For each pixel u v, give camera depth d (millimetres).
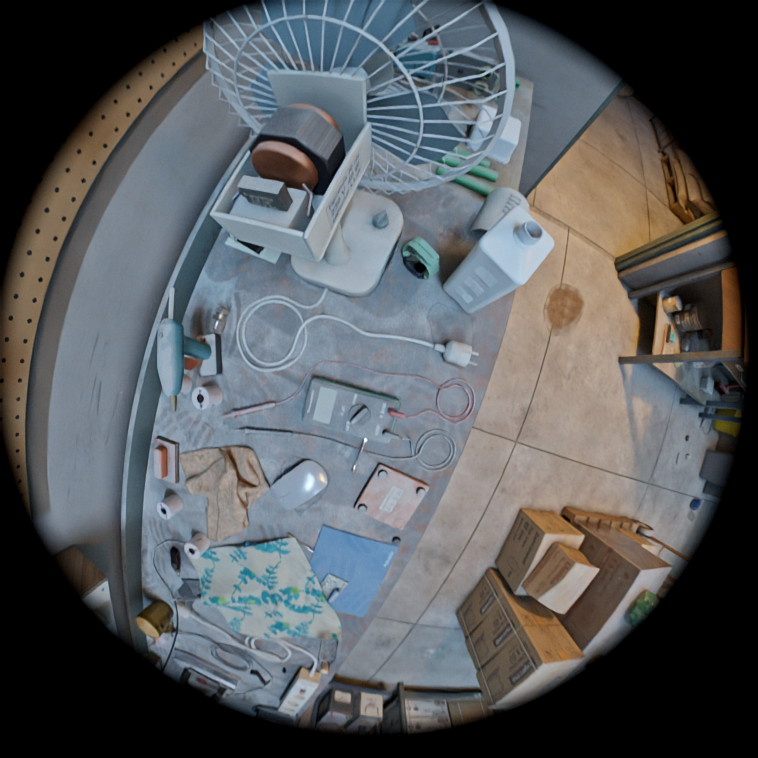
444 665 1209
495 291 308
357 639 412
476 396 431
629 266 1198
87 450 293
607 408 1277
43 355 195
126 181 231
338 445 430
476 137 471
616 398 1278
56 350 214
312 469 416
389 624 1233
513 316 1299
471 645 928
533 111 658
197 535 412
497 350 434
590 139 1351
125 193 239
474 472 1271
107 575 325
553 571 852
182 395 434
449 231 442
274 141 142
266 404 425
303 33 114
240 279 441
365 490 416
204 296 440
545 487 1263
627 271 1213
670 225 1324
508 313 436
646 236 1318
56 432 228
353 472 428
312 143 148
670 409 1270
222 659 406
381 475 408
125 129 174
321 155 155
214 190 387
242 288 440
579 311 1298
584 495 1257
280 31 110
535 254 253
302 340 436
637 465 1259
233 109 330
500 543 1253
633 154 1350
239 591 402
